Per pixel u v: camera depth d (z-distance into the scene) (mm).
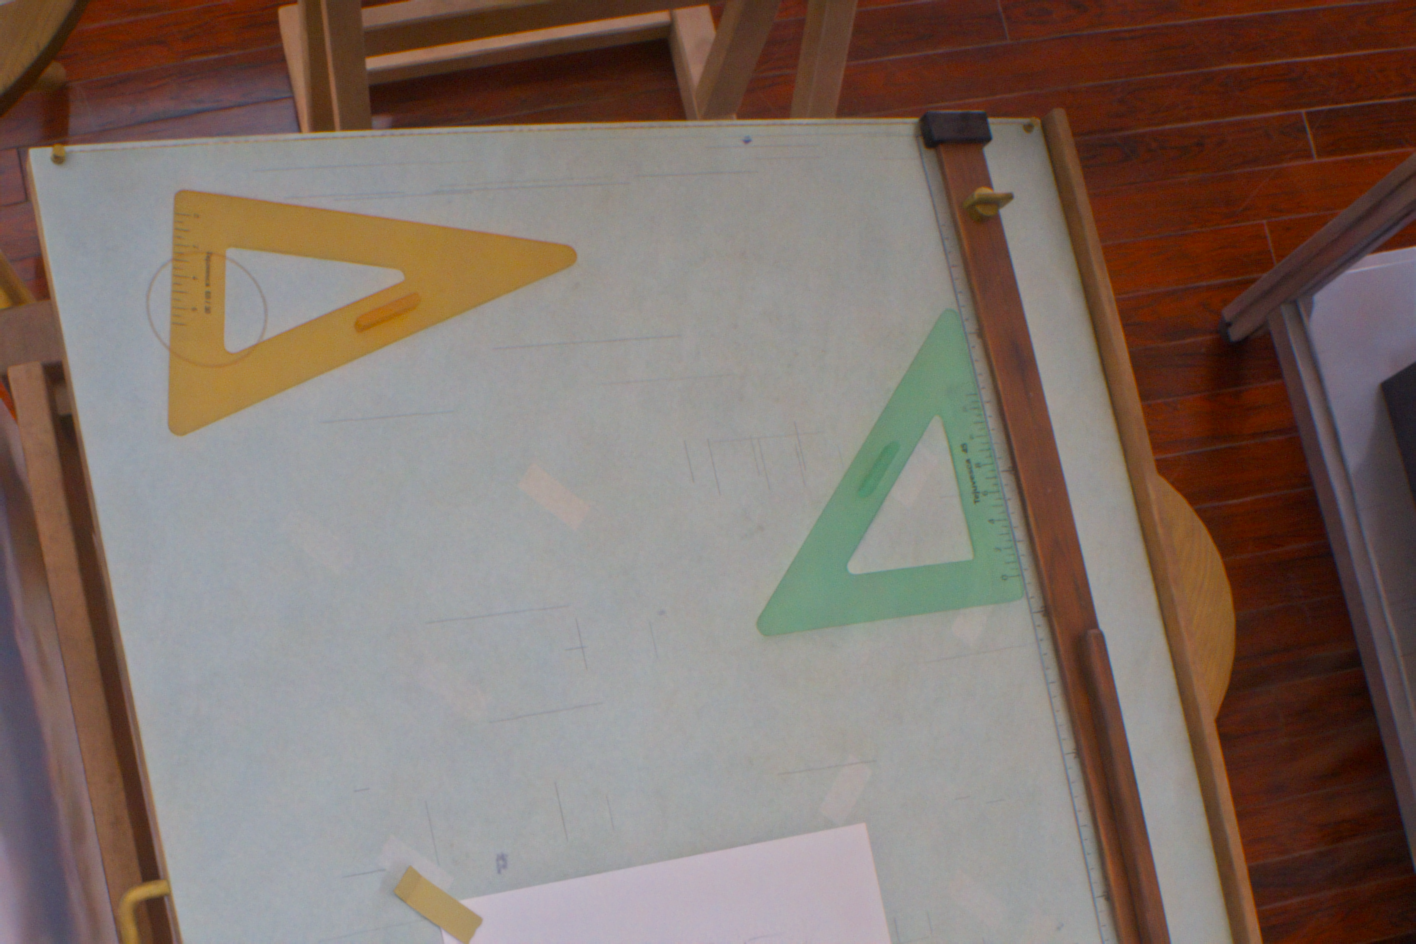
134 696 977
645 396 1093
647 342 1097
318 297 1031
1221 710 1989
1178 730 1202
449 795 1030
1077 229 1206
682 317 1107
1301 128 2022
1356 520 1863
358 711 1017
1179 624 1194
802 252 1140
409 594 1032
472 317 1061
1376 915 1992
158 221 1004
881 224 1162
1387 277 1865
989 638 1158
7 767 1146
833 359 1139
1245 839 1985
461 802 1031
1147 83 2012
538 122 1965
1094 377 1207
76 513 1222
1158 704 1198
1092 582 1190
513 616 1052
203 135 1942
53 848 1264
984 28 2002
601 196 1096
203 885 980
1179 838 1194
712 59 1811
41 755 1293
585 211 1092
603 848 1057
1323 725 1996
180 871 976
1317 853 1990
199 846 981
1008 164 1201
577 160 1093
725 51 1766
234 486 1005
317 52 1612
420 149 1060
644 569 1082
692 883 1072
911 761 1131
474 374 1058
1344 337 1859
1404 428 1835
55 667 1455
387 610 1027
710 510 1100
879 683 1128
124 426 987
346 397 1031
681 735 1080
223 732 991
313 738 1007
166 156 1009
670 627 1084
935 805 1133
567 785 1053
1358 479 1854
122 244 996
